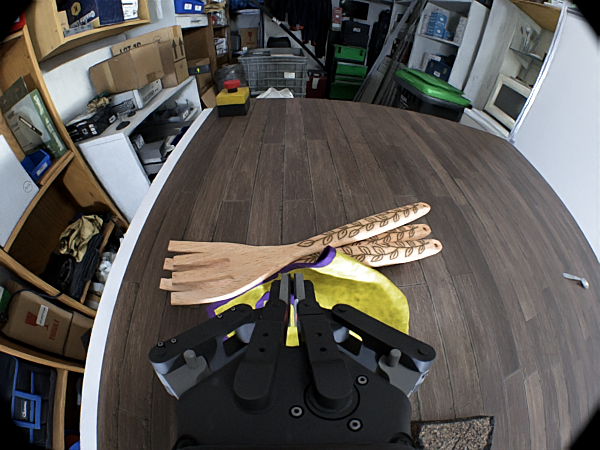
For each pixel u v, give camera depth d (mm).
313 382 59
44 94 283
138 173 673
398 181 326
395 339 81
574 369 101
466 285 212
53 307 424
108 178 663
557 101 318
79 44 365
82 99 532
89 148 534
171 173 313
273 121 434
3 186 205
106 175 649
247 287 165
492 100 814
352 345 103
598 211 235
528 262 232
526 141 509
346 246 214
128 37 711
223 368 67
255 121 433
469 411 119
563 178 367
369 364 88
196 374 67
